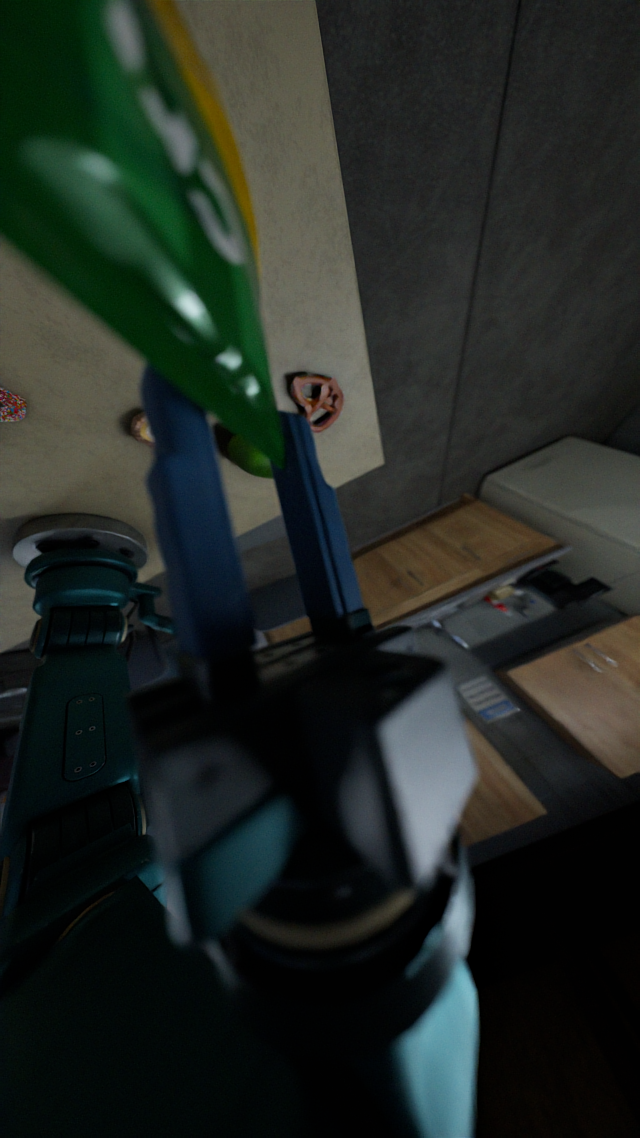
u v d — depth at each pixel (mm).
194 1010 73
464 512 1957
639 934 1091
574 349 1248
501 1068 916
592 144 684
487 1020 1042
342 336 295
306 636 97
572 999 998
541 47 536
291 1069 57
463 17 480
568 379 1410
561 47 545
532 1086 855
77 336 221
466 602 1806
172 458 57
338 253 238
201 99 55
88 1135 58
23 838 143
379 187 610
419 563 1841
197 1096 58
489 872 1340
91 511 358
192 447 61
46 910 115
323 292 257
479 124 588
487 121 589
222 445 349
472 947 1243
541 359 1224
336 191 208
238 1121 53
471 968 1214
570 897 1237
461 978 70
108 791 176
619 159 729
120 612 309
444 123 569
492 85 552
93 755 186
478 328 984
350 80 490
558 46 543
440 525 1959
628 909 1176
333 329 286
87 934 106
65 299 203
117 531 363
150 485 64
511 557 1667
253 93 164
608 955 1071
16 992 93
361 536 2026
